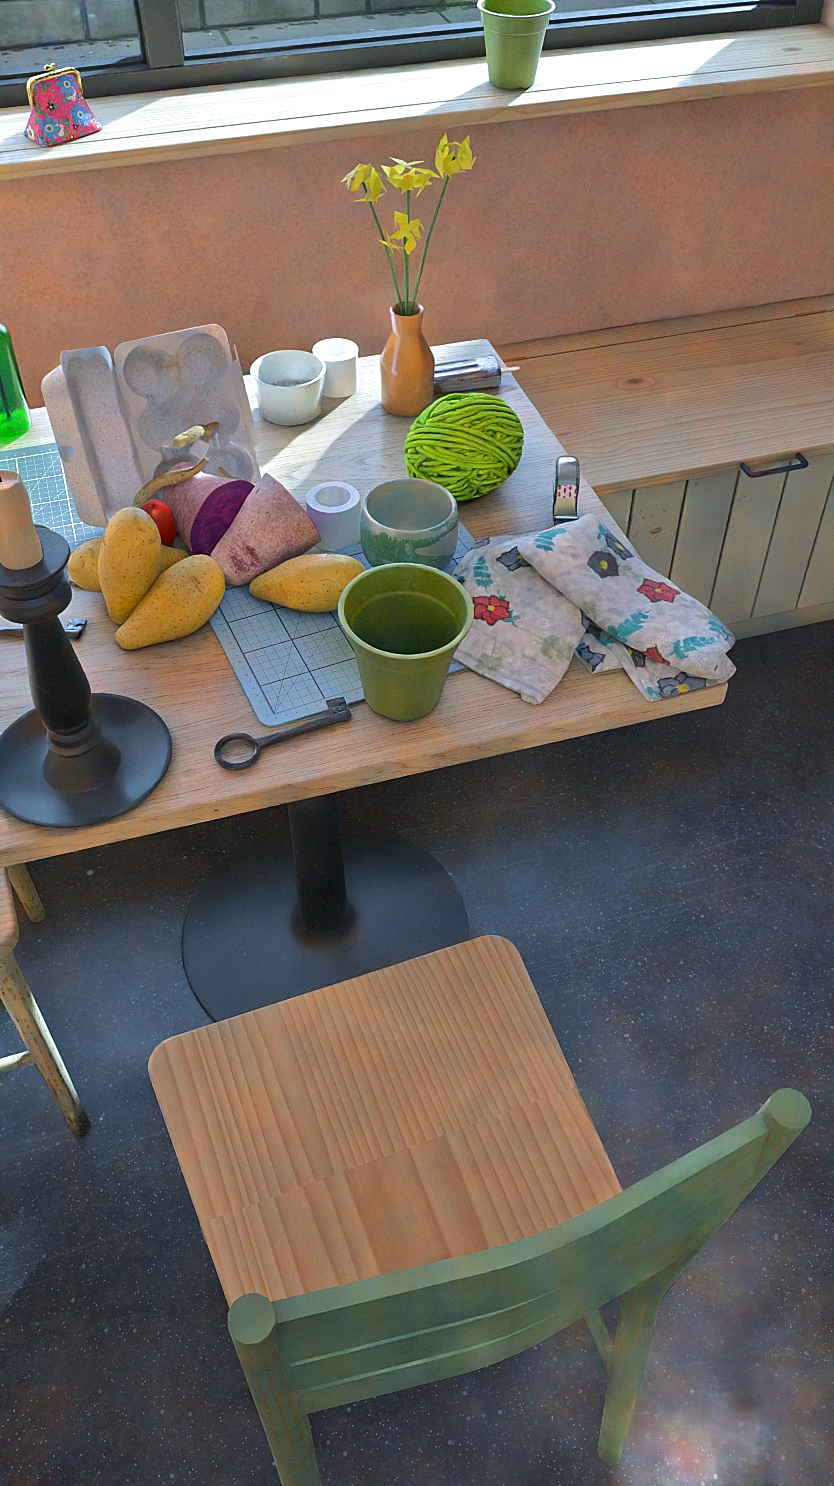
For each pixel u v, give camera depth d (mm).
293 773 1086
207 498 1236
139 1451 1369
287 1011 1249
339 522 1282
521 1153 1143
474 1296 707
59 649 980
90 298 1922
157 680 1169
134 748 1105
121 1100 1666
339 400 1519
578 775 2078
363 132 1819
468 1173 1130
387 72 1960
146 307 1959
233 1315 652
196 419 1361
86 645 1204
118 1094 1672
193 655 1194
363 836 1973
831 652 2292
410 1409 1399
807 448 1967
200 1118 1168
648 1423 1388
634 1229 737
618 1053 1714
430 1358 856
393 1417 1393
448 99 1874
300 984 1774
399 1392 1411
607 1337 1267
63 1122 1644
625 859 1953
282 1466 1010
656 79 1936
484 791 2054
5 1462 1361
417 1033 1231
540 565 1194
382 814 2019
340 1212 1105
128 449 1293
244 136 1774
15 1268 1509
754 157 2089
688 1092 1673
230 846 1973
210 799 1065
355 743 1111
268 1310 655
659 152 2032
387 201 1955
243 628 1217
